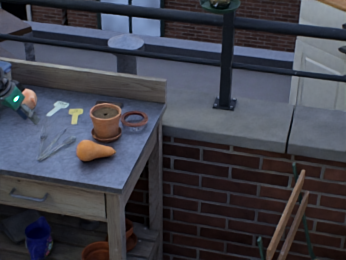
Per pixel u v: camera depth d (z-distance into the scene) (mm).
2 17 4149
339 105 3732
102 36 4751
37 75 2587
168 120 2615
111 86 2535
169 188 2775
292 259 2819
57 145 2297
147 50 4698
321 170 2561
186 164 2693
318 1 3597
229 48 2562
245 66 2598
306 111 2679
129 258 2696
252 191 2686
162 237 2886
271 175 2626
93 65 4604
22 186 2240
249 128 2577
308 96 3881
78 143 2308
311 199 2640
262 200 2698
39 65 2562
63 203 2237
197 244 2898
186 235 2886
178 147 2659
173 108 2685
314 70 3779
